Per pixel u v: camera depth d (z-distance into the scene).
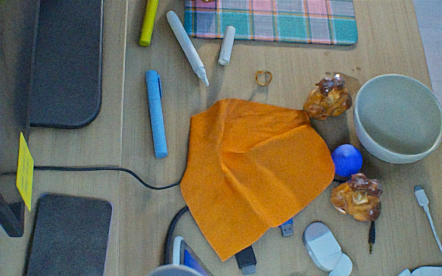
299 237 0.816
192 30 0.936
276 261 0.800
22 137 0.574
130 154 0.845
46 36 0.772
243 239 0.796
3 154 0.510
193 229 0.808
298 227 0.822
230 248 0.791
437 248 0.825
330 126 0.890
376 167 0.869
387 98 0.896
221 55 0.908
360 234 0.825
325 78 0.854
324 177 0.848
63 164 0.716
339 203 0.818
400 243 0.824
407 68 0.945
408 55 0.956
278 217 0.815
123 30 0.801
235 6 0.962
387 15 0.986
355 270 0.803
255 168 0.841
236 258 0.790
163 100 0.884
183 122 0.872
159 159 0.846
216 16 0.951
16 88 0.561
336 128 0.889
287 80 0.916
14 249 0.668
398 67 0.944
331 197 0.823
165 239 0.799
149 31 0.915
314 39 0.949
